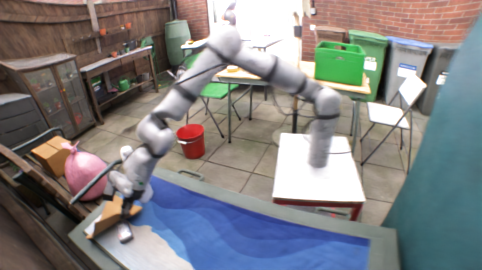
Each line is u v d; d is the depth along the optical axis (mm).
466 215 343
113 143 2299
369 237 557
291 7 1448
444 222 395
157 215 698
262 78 627
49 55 2142
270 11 3453
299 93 713
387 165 1690
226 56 541
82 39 2505
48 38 2151
